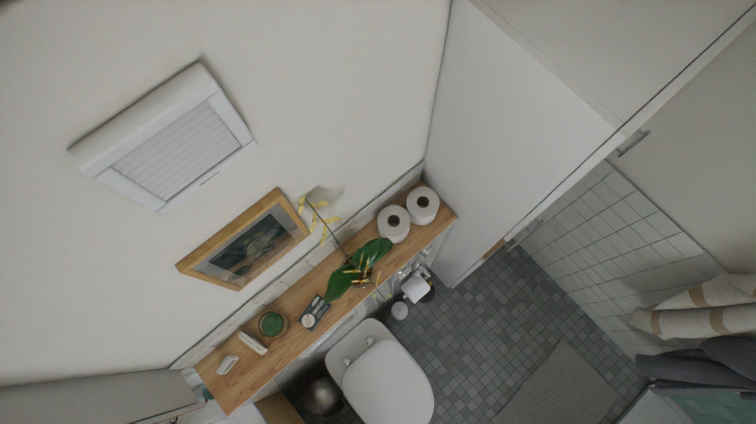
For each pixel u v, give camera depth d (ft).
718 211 4.143
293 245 3.650
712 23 2.290
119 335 2.813
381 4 2.052
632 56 2.230
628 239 5.569
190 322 3.543
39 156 1.398
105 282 2.229
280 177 2.693
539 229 7.468
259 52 1.738
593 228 6.069
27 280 1.804
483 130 3.171
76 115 1.380
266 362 4.493
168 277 2.674
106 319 2.532
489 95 2.802
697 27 2.283
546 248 7.745
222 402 4.378
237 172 2.308
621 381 7.857
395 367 6.573
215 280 3.037
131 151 1.537
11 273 1.708
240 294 3.880
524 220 3.636
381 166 3.873
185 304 3.184
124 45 1.312
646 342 7.023
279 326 4.434
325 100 2.367
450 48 2.803
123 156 1.530
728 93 3.313
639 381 7.853
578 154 2.466
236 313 4.138
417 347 8.093
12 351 2.113
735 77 3.190
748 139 3.424
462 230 5.193
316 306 4.601
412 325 8.216
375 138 3.276
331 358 6.779
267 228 3.004
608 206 5.458
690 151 3.954
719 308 4.458
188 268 2.601
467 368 7.966
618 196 5.163
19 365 2.253
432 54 2.847
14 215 1.505
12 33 1.074
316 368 8.004
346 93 2.466
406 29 2.382
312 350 4.824
